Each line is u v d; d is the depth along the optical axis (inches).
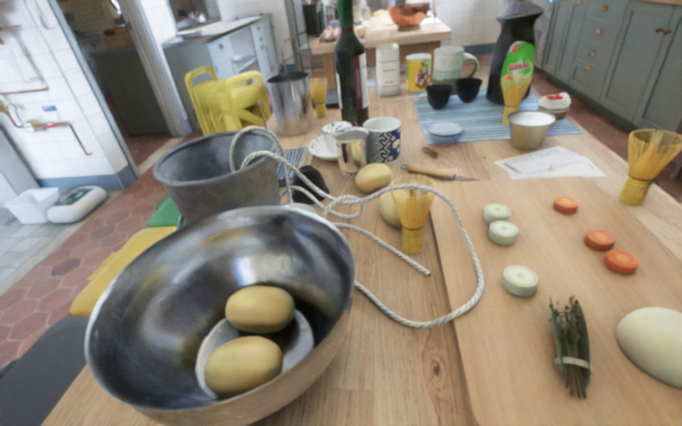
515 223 19.33
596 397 11.50
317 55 266.88
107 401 14.35
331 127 31.64
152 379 13.11
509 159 27.02
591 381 11.94
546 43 146.82
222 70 142.11
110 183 110.43
